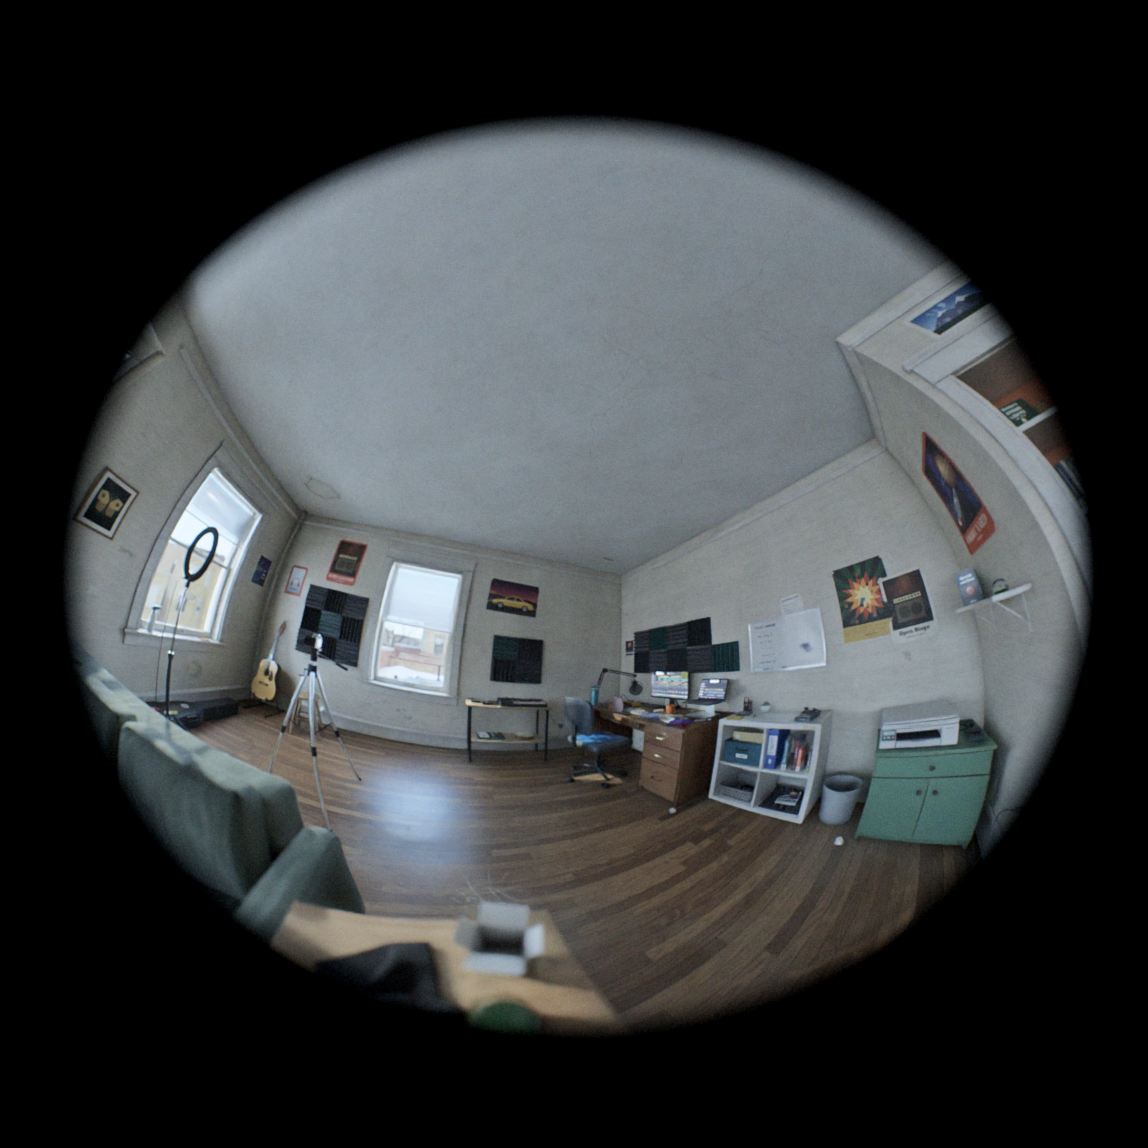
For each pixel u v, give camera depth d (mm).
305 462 1238
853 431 821
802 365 594
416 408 1097
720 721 1396
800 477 1442
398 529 2621
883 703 607
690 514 2235
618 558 3321
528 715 2609
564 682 2953
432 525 2569
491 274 375
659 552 3082
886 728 413
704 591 2376
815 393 720
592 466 1737
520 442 1504
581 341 782
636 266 349
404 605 2461
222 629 748
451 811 906
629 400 1143
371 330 479
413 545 2694
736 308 442
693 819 890
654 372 931
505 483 1938
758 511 1887
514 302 542
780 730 1007
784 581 1579
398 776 1133
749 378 814
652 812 1064
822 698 1023
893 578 746
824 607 1217
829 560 1227
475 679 2520
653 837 770
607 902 298
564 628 3214
